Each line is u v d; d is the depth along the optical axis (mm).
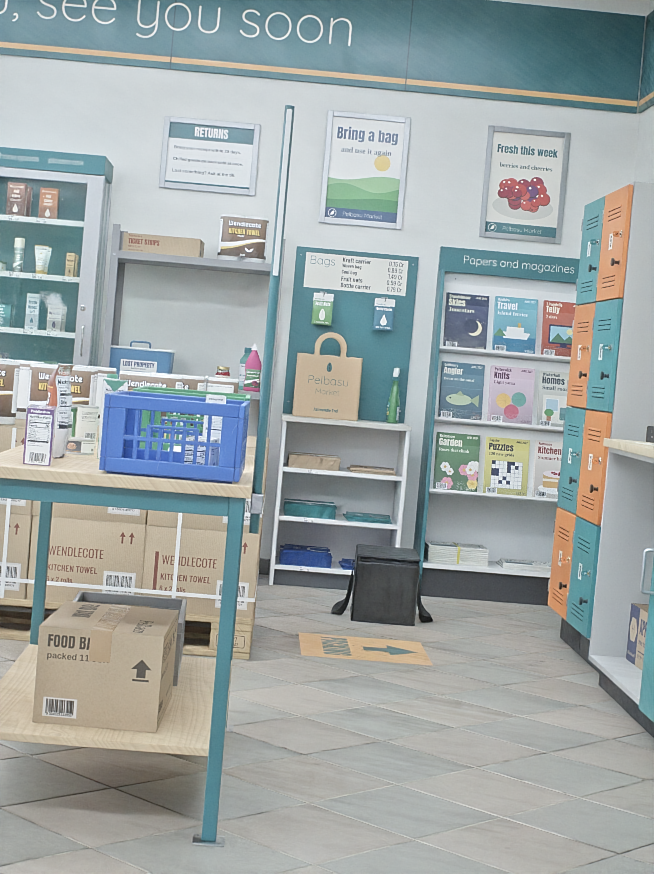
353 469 7458
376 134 7714
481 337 7681
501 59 7708
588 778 4261
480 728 4766
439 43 7693
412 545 7820
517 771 4274
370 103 7709
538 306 7731
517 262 7723
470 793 4005
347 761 4228
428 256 7755
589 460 6035
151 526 5525
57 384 3676
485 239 7762
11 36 7613
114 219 7689
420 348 7775
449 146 7733
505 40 7705
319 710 4826
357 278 7731
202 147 7685
